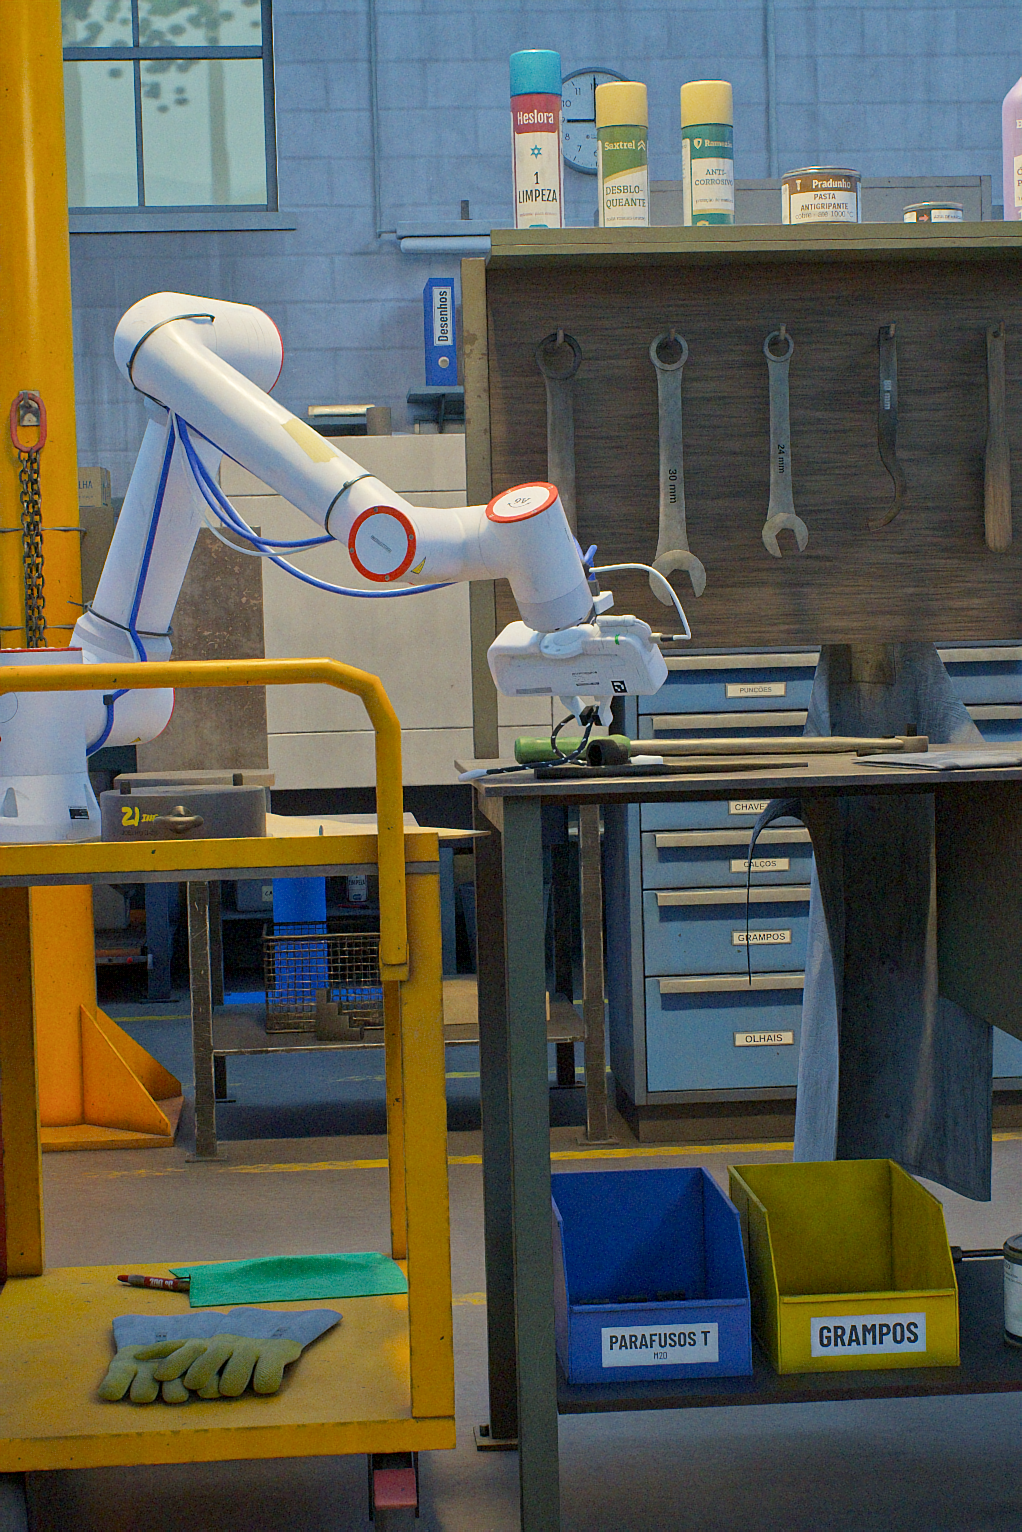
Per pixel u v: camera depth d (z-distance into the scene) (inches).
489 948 132.22
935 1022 140.02
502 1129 132.70
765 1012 209.26
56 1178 202.66
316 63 323.26
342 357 325.17
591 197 326.56
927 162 329.50
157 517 119.38
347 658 206.40
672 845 206.72
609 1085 236.87
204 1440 110.02
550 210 129.26
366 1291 131.90
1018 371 134.39
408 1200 110.19
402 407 326.01
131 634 121.78
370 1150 210.22
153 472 120.90
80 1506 125.86
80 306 322.49
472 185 325.39
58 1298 132.52
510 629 116.83
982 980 124.95
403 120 324.38
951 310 133.98
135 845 108.64
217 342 117.48
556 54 129.32
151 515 119.46
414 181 324.83
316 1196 193.62
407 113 324.38
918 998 141.56
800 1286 129.55
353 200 324.38
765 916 208.90
